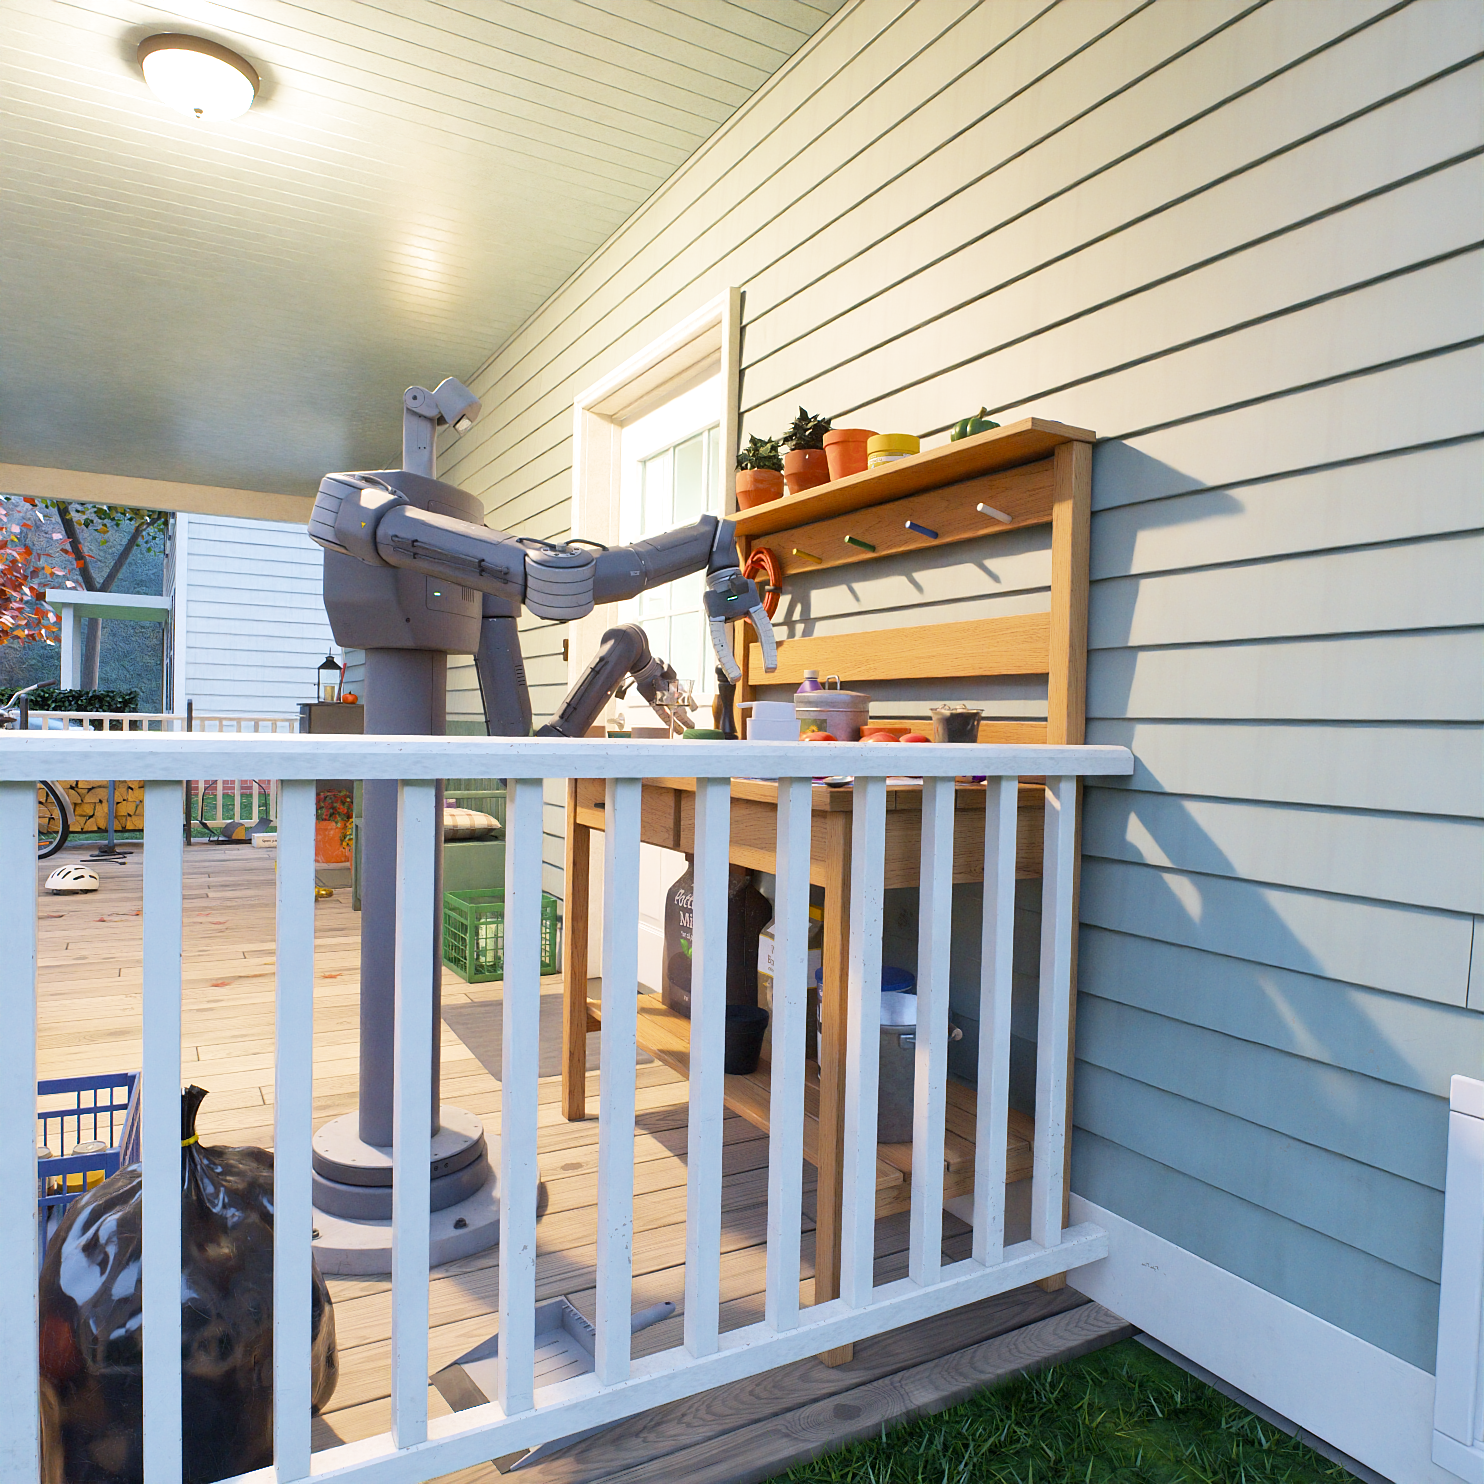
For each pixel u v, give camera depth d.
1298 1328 1.421
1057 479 1.756
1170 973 1.621
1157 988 1.639
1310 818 1.431
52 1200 1.620
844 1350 1.545
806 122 2.541
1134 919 1.677
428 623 1.898
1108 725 1.736
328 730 7.061
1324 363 1.411
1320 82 1.420
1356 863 1.370
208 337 4.630
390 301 4.196
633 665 2.283
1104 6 1.743
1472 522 1.249
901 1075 1.688
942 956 1.518
